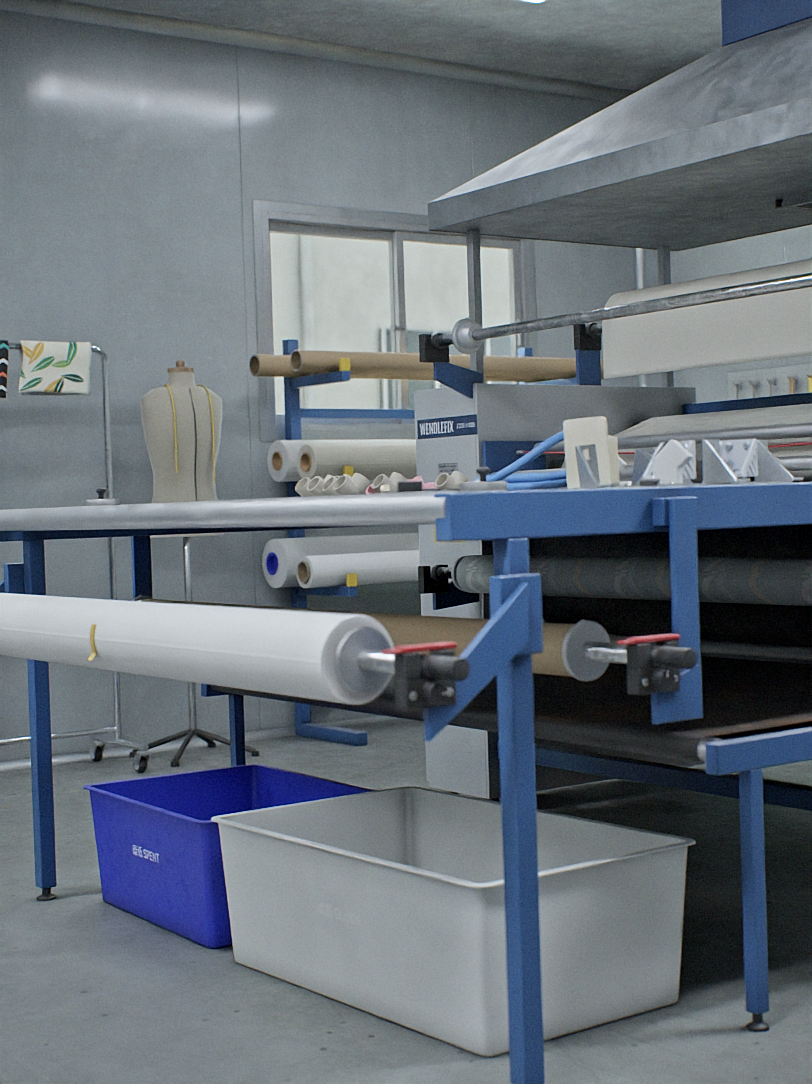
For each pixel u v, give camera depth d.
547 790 5.401
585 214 4.789
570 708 3.366
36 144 6.300
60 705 6.350
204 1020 3.081
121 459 6.499
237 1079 2.756
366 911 3.060
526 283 7.671
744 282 4.552
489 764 4.939
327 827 3.631
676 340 4.752
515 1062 2.594
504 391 4.975
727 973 3.275
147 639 2.994
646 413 5.308
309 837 3.602
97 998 3.243
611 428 5.222
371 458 6.640
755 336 4.509
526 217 4.808
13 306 6.246
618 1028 2.957
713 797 5.181
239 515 2.995
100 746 6.356
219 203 6.752
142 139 6.555
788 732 2.973
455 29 6.855
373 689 2.554
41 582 4.076
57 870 4.425
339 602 7.081
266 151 6.880
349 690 2.558
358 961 3.097
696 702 2.730
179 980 3.350
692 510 2.728
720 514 2.824
